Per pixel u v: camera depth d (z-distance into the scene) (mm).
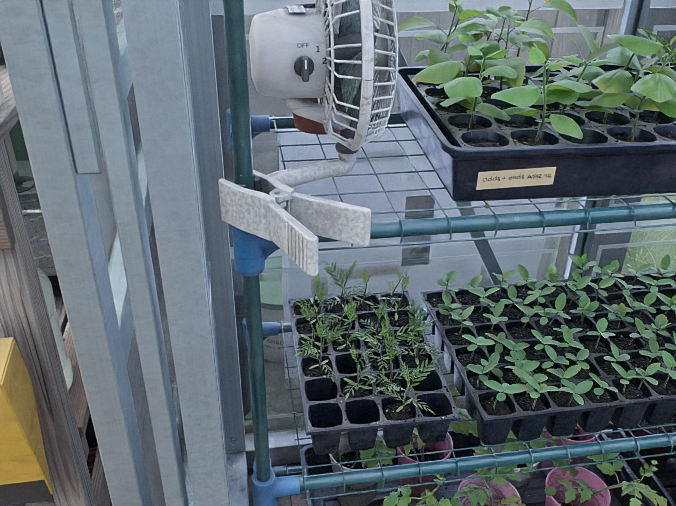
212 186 938
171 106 415
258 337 639
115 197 444
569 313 961
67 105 411
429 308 955
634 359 875
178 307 491
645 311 958
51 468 756
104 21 388
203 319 500
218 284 1023
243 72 509
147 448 1274
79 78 404
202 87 866
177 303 489
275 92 573
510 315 946
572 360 865
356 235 531
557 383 821
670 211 643
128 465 570
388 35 570
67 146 422
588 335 908
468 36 683
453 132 644
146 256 478
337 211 528
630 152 617
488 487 968
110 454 560
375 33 510
